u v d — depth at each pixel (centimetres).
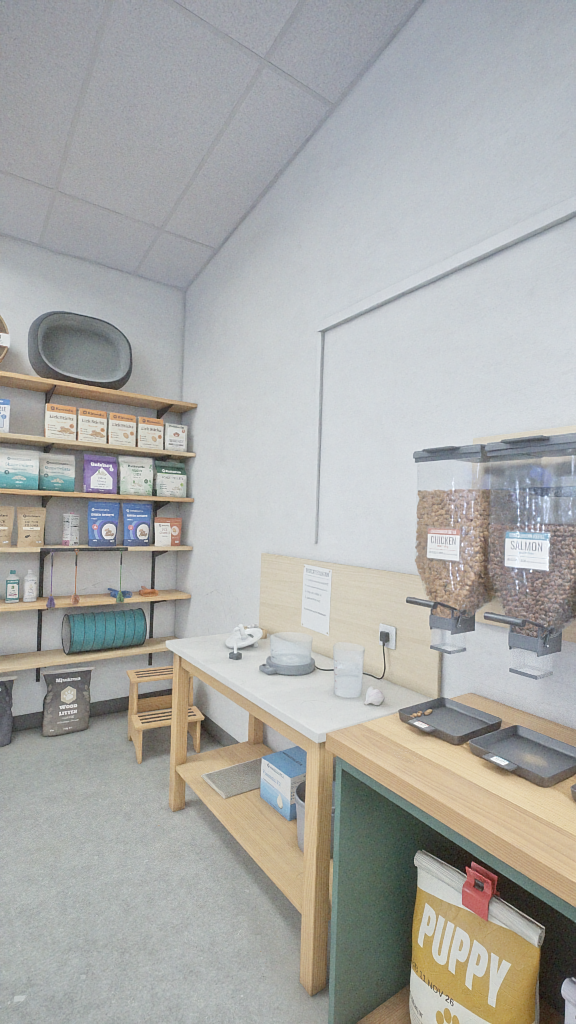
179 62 209.8
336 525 224.3
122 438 326.2
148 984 149.9
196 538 348.2
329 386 231.3
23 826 222.6
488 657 160.3
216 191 281.5
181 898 183.9
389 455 198.7
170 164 261.8
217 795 213.0
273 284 274.3
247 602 287.5
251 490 287.5
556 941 138.8
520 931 114.3
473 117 170.9
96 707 344.4
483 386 164.6
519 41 157.6
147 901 181.9
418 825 146.1
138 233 313.2
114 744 303.8
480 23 169.7
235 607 299.1
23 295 316.3
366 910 134.6
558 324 144.9
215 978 152.6
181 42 202.0
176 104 228.5
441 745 124.7
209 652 223.9
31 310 319.0
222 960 158.8
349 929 131.2
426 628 178.2
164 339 369.0
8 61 206.6
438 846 151.4
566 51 145.3
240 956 160.5
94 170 263.6
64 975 152.0
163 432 346.1
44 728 309.5
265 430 276.8
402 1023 133.3
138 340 358.1
